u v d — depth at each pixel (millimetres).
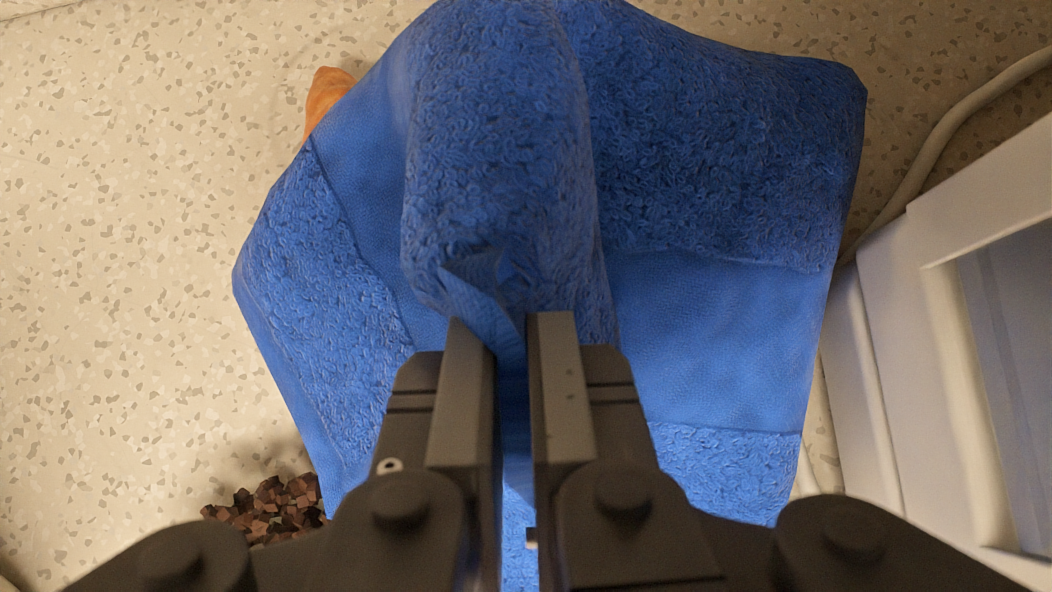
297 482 188
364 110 163
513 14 124
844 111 174
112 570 59
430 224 106
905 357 149
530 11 125
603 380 92
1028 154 105
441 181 110
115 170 230
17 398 218
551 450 73
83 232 226
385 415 87
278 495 177
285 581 64
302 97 231
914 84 221
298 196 167
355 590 56
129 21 239
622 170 154
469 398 82
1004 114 217
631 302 158
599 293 132
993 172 113
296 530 190
